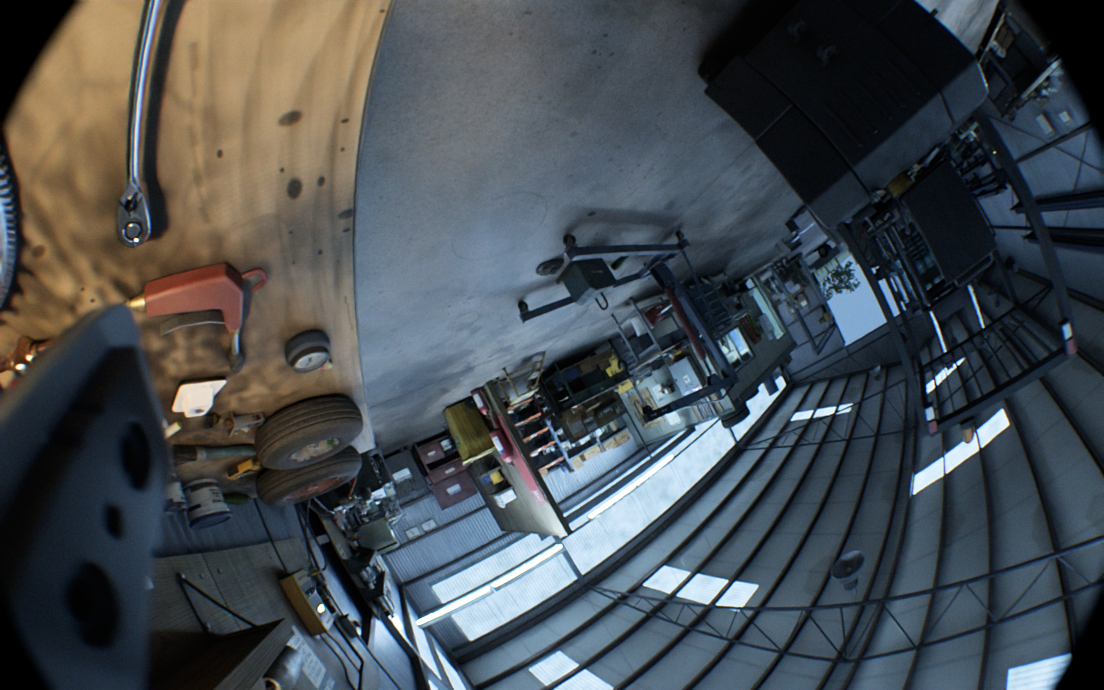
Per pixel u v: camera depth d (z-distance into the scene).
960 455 3.242
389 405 4.050
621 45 0.987
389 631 2.794
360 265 1.624
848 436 8.354
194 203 0.137
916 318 8.678
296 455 0.609
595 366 7.163
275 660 0.330
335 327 0.429
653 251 3.057
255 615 0.590
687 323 3.322
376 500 3.653
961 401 4.145
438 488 7.706
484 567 7.557
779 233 5.958
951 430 4.049
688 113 1.591
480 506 8.108
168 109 0.060
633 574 8.118
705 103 1.527
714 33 0.955
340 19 0.098
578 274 2.899
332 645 1.018
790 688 2.590
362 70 0.148
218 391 0.350
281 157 0.170
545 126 1.362
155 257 0.134
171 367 0.238
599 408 7.603
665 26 0.901
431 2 0.551
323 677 0.704
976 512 1.861
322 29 0.097
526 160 1.544
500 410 5.439
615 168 1.924
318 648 0.861
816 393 13.152
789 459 9.704
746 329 8.473
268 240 0.231
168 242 0.138
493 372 5.179
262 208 0.198
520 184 1.707
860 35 0.372
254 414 0.470
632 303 5.044
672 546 8.635
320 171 0.209
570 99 1.244
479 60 0.871
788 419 12.205
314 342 0.390
